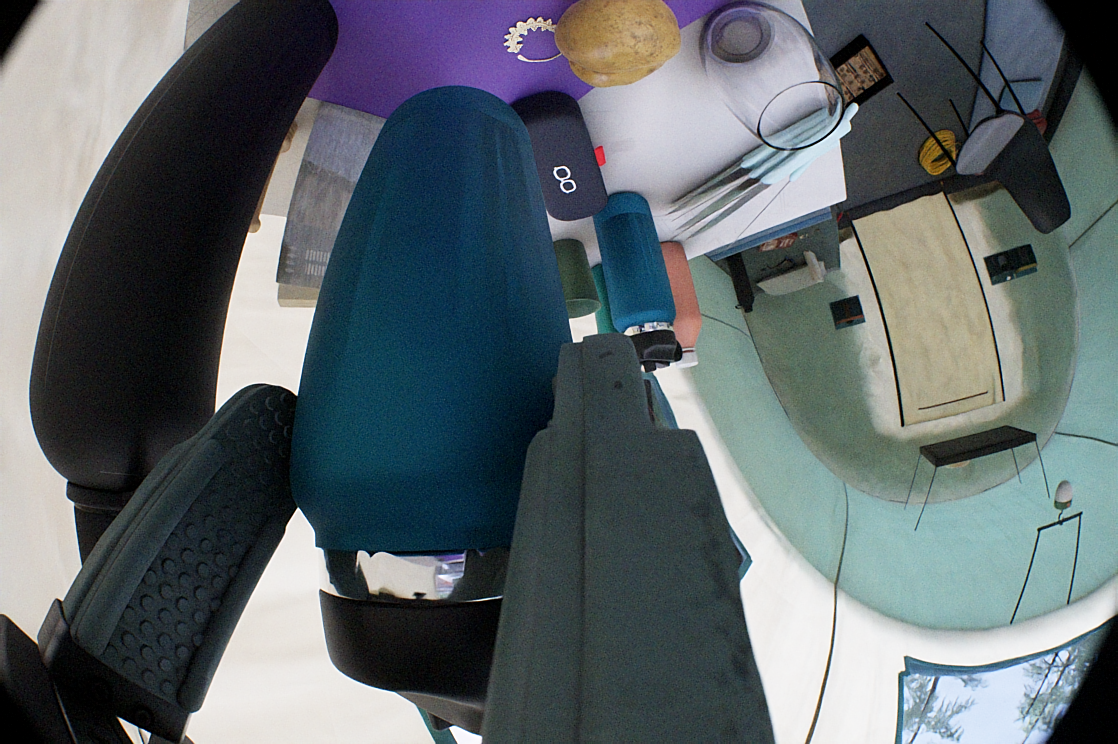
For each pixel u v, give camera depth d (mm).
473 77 204
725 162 319
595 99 240
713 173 340
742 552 695
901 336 1461
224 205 85
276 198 277
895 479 1437
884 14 364
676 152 308
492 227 75
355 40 146
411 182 76
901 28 373
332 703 197
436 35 160
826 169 303
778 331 2135
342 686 214
